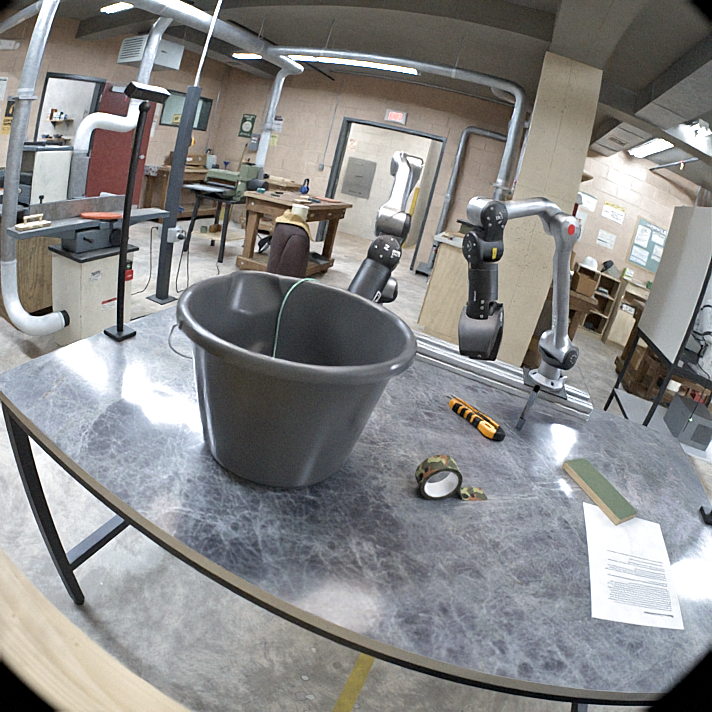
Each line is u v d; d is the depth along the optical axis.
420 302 4.861
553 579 0.514
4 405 0.621
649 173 4.695
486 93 4.854
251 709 0.794
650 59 1.936
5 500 1.125
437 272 3.613
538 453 0.849
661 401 3.395
